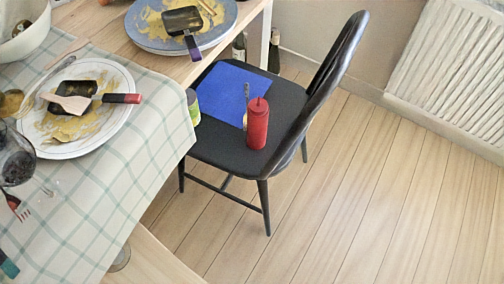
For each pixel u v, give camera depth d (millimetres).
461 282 1150
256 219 1289
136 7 743
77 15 790
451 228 1271
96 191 534
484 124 1213
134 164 606
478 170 1421
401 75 1277
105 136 565
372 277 1171
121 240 652
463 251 1217
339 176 1395
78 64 662
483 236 1249
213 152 925
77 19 781
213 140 946
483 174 1410
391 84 1347
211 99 1022
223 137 952
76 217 510
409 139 1504
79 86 637
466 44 1012
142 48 686
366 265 1196
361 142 1488
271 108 1011
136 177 633
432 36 1067
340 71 558
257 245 1234
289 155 926
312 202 1331
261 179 881
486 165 1437
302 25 1485
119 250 654
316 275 1177
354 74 1551
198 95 1029
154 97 631
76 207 513
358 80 1556
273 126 976
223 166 906
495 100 1106
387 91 1389
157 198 1323
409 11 1147
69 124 594
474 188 1371
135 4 745
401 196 1349
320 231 1267
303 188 1363
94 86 634
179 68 685
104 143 577
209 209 1306
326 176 1394
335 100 1613
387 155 1455
